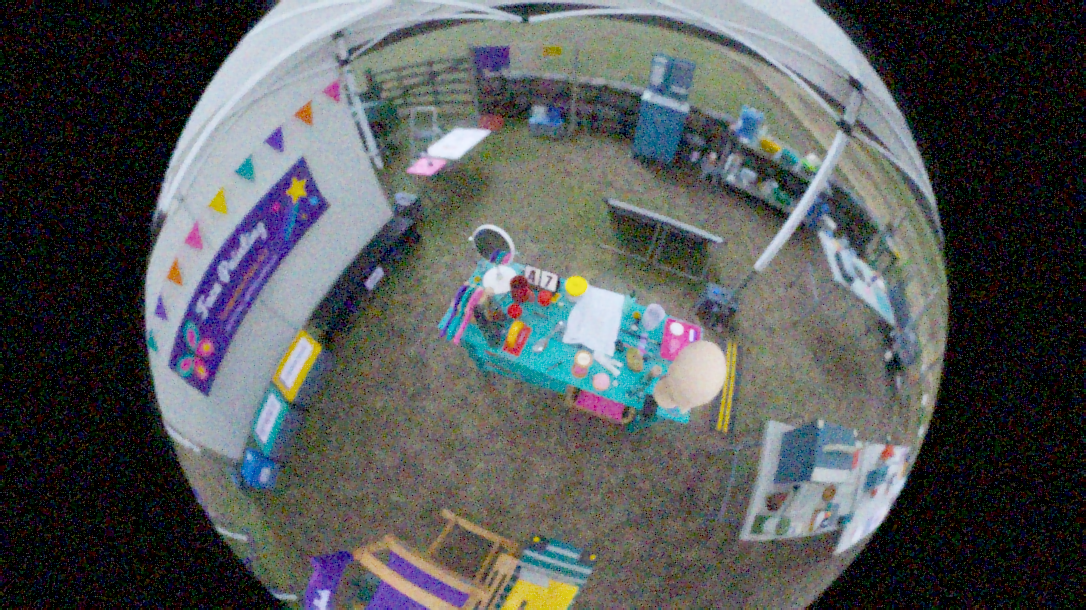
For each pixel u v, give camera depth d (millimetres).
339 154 1544
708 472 1365
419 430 1526
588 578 1040
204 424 655
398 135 3876
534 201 2697
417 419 1564
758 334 1895
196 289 646
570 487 1373
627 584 995
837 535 683
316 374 1532
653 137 2887
